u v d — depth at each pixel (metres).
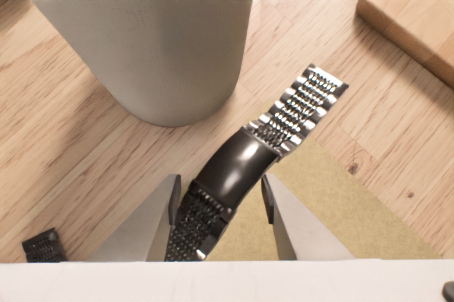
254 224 0.279
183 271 0.076
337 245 0.113
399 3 0.293
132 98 0.228
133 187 0.283
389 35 0.305
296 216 0.133
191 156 0.289
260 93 0.299
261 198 0.282
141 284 0.072
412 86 0.305
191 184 0.172
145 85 0.198
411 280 0.073
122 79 0.195
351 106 0.300
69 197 0.280
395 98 0.303
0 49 0.298
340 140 0.295
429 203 0.289
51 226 0.276
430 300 0.068
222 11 0.150
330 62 0.306
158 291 0.070
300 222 0.128
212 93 0.244
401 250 0.280
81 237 0.275
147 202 0.145
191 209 0.175
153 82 0.193
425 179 0.292
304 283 0.072
